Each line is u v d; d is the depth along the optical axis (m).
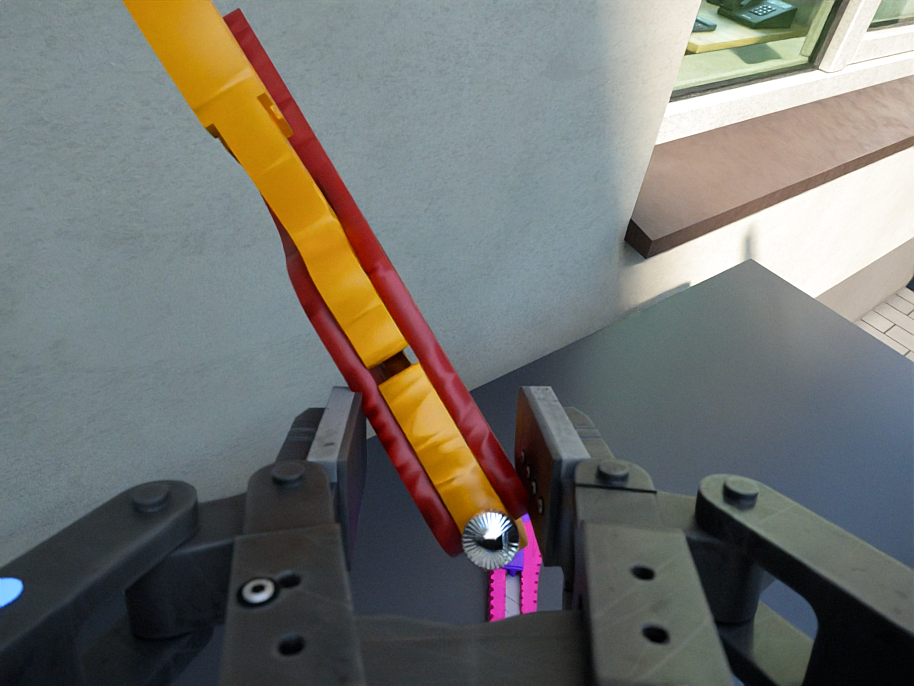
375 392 0.127
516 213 0.607
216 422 0.534
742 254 1.050
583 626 0.066
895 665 0.064
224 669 0.051
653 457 0.541
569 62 0.523
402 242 0.537
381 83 0.427
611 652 0.054
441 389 0.127
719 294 0.735
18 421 0.416
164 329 0.444
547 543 0.106
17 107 0.307
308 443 0.113
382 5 0.392
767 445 0.564
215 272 0.440
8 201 0.331
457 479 0.122
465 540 0.113
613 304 0.864
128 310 0.417
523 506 0.125
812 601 0.073
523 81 0.505
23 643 0.060
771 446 0.563
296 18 0.364
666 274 0.910
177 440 0.519
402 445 0.125
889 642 0.065
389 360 0.156
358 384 0.127
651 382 0.611
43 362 0.401
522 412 0.132
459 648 0.061
